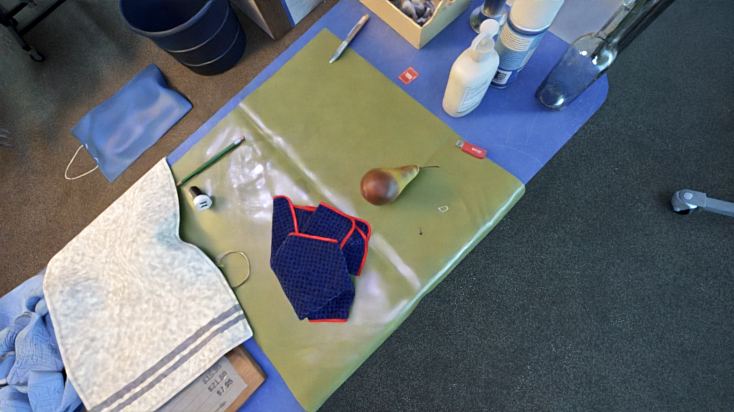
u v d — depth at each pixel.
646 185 1.342
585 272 1.291
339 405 1.288
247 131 0.591
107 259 0.529
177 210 0.551
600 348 1.220
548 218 1.360
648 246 1.284
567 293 1.281
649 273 1.261
